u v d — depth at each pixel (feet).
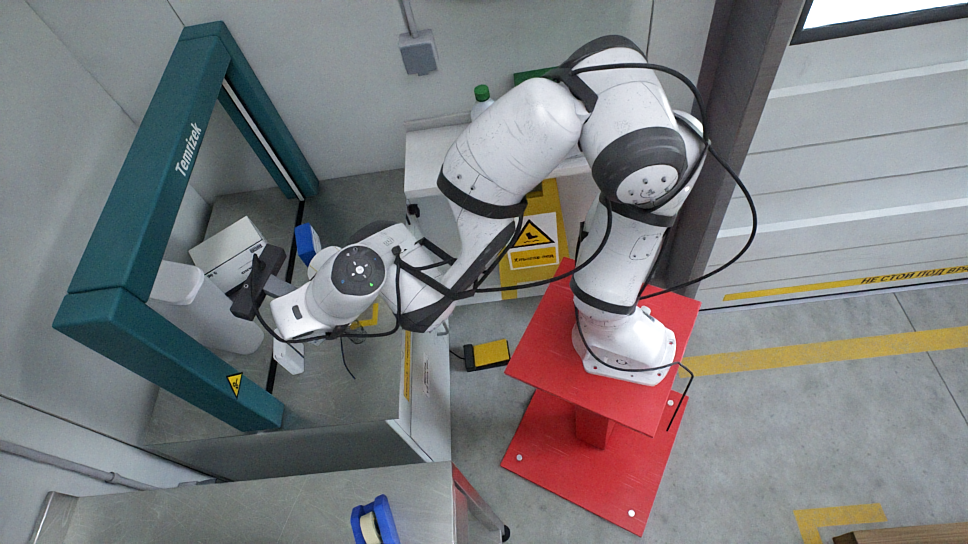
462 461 5.963
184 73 3.305
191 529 3.131
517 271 6.135
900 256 5.689
